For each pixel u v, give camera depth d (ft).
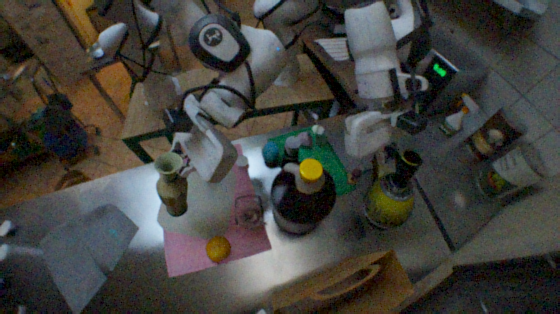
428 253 1.721
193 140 1.198
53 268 1.453
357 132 1.085
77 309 1.285
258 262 1.728
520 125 1.779
